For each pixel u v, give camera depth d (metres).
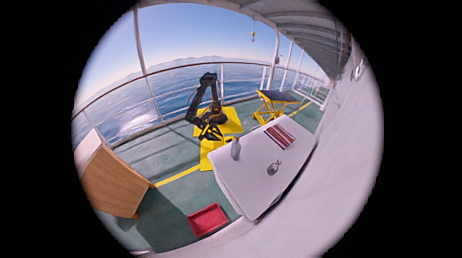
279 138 0.707
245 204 0.385
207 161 1.185
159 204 0.717
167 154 1.223
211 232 0.594
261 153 0.618
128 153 1.122
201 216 0.705
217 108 0.811
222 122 0.854
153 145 1.316
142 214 0.571
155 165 1.067
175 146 1.343
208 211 0.751
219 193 0.905
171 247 0.402
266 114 2.108
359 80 0.210
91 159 0.213
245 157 0.594
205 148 1.338
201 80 0.534
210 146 1.369
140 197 0.622
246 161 0.572
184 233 0.549
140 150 1.208
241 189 0.444
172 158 1.185
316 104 3.119
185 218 0.668
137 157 1.104
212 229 0.591
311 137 0.743
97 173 0.242
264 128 0.813
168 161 1.142
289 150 0.634
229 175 0.502
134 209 0.508
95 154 0.249
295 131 0.800
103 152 0.315
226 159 0.580
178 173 1.036
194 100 0.494
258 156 0.600
